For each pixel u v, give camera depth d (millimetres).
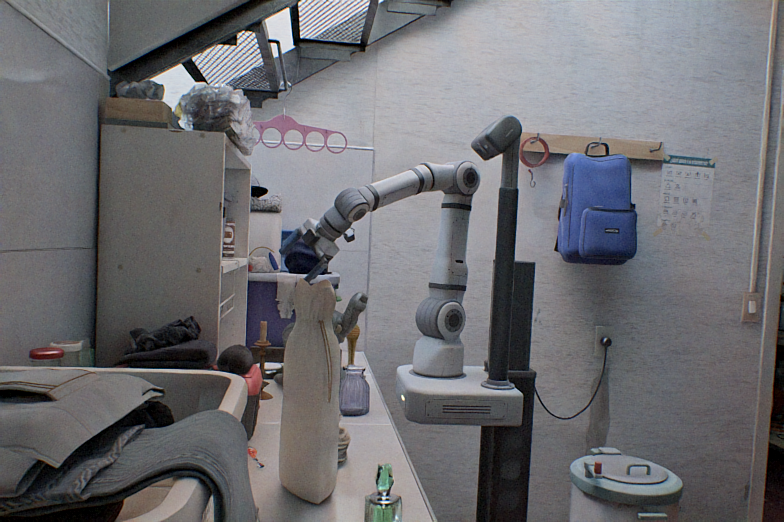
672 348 2470
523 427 1803
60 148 1141
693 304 2470
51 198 1111
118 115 1343
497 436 1797
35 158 1041
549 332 2403
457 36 2292
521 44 2323
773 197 2481
